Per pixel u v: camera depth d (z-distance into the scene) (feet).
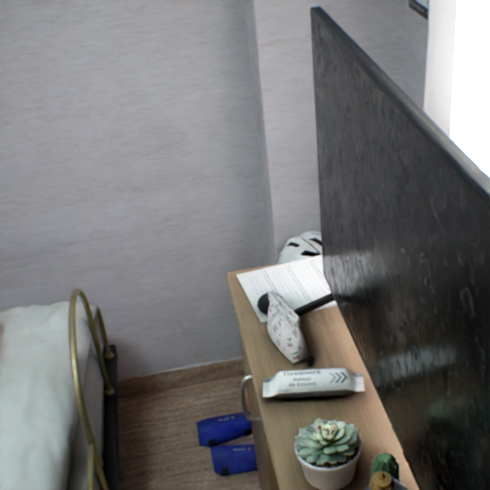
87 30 6.384
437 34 4.850
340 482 4.055
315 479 4.051
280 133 6.621
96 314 7.142
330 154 4.552
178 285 7.917
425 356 3.318
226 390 8.533
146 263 7.701
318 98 4.624
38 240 7.334
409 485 4.091
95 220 7.335
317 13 4.322
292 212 7.072
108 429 6.877
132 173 7.146
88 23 6.356
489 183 2.445
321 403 4.668
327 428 3.987
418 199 3.049
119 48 6.511
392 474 3.608
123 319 8.014
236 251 7.829
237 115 7.036
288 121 6.575
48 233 7.314
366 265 4.118
